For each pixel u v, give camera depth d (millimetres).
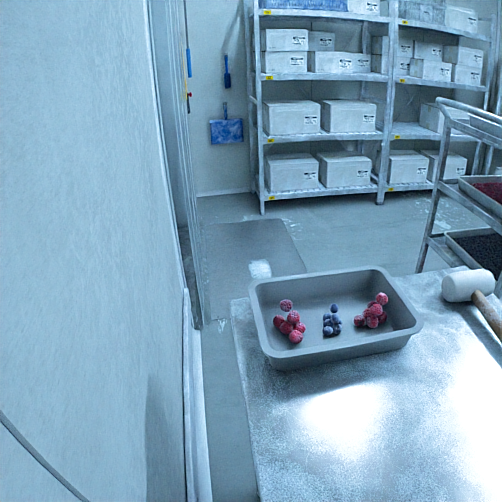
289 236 2506
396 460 343
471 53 2324
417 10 2112
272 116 2450
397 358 476
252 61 2654
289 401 429
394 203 2939
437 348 483
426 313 551
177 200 2575
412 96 2962
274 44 2182
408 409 400
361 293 601
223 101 2802
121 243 572
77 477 261
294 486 330
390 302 545
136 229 704
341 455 358
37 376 240
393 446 359
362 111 2515
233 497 1023
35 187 276
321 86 2835
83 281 379
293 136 2506
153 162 1015
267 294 576
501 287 993
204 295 1982
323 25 2549
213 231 2607
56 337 289
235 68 2668
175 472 708
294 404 425
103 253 467
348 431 384
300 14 2039
